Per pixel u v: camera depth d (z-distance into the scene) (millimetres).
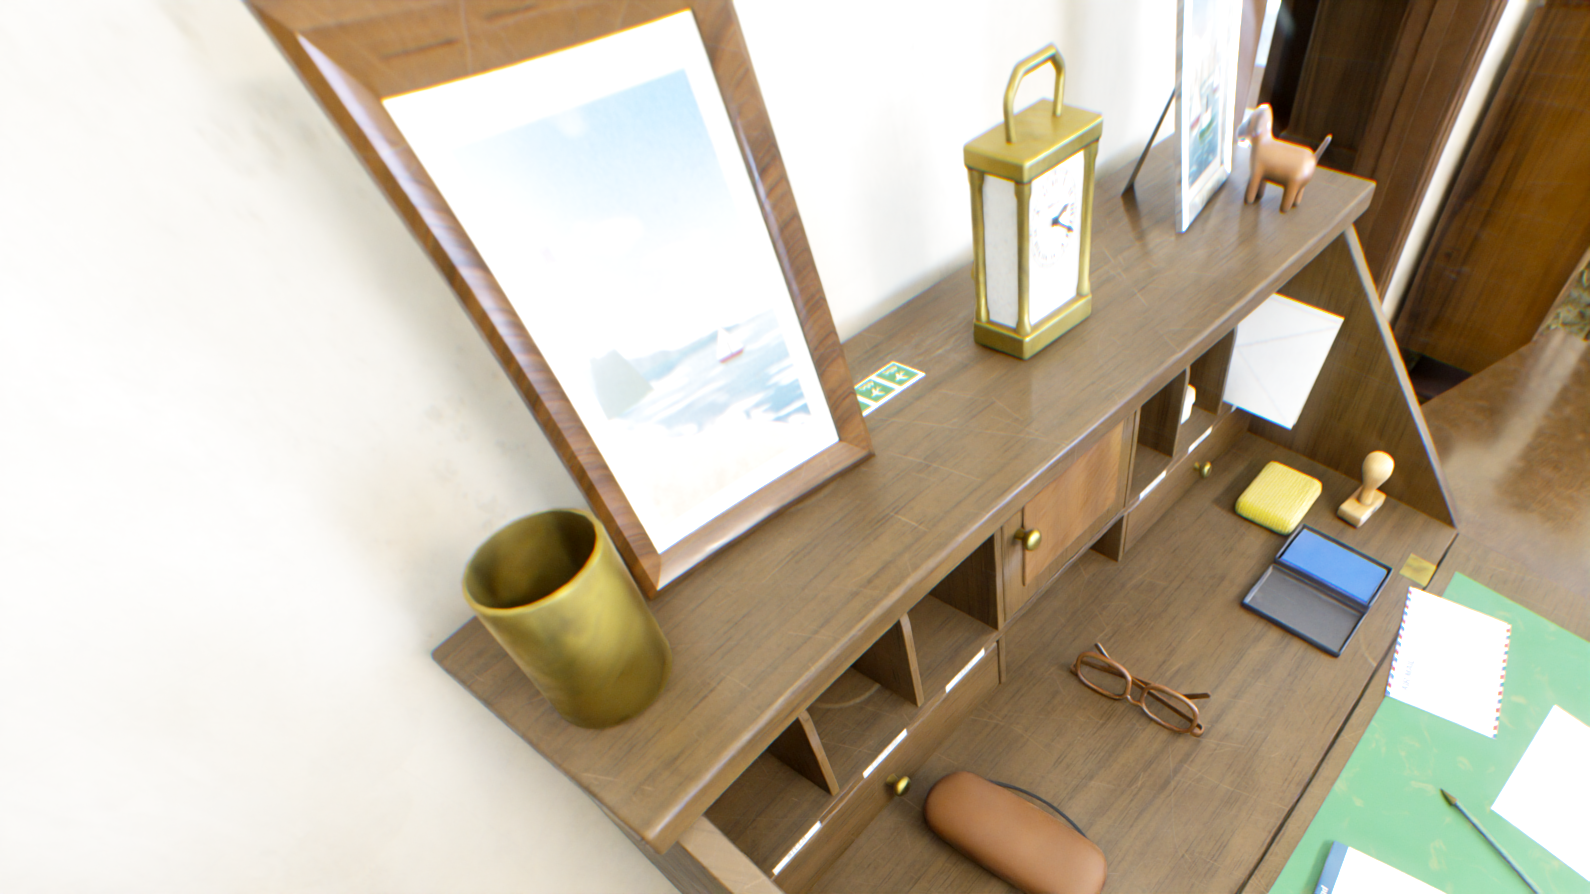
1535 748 652
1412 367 2167
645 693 356
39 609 287
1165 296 524
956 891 605
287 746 374
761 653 378
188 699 331
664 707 366
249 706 351
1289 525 751
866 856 620
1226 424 777
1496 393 1398
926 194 510
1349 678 687
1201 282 533
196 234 270
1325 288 671
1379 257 1526
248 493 310
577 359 307
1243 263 547
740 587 398
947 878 610
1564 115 1427
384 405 331
